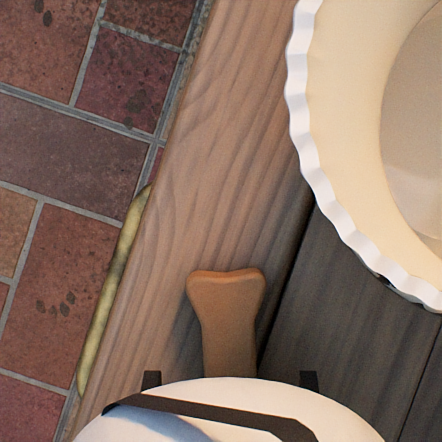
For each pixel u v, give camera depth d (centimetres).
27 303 116.2
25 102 113.5
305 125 17.1
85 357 36.8
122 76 113.2
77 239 115.4
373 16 17.5
